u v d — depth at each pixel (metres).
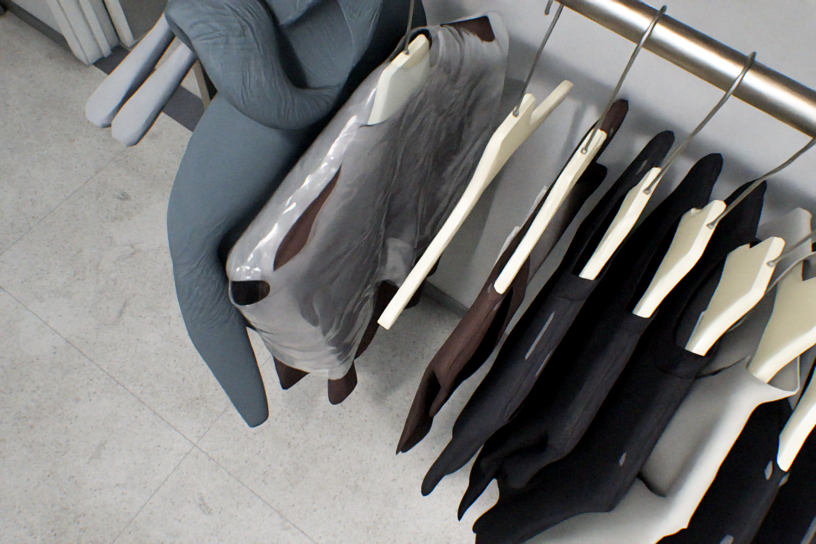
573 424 0.558
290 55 0.609
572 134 1.006
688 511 0.535
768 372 0.543
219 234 0.669
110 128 1.954
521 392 0.564
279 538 1.466
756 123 0.802
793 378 0.524
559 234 0.682
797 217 0.686
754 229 0.645
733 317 0.534
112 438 1.535
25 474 1.481
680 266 0.537
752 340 0.648
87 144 1.919
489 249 1.419
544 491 0.737
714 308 0.570
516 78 0.990
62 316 1.665
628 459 0.547
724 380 0.588
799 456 0.598
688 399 0.629
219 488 1.505
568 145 1.029
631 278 0.682
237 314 0.813
